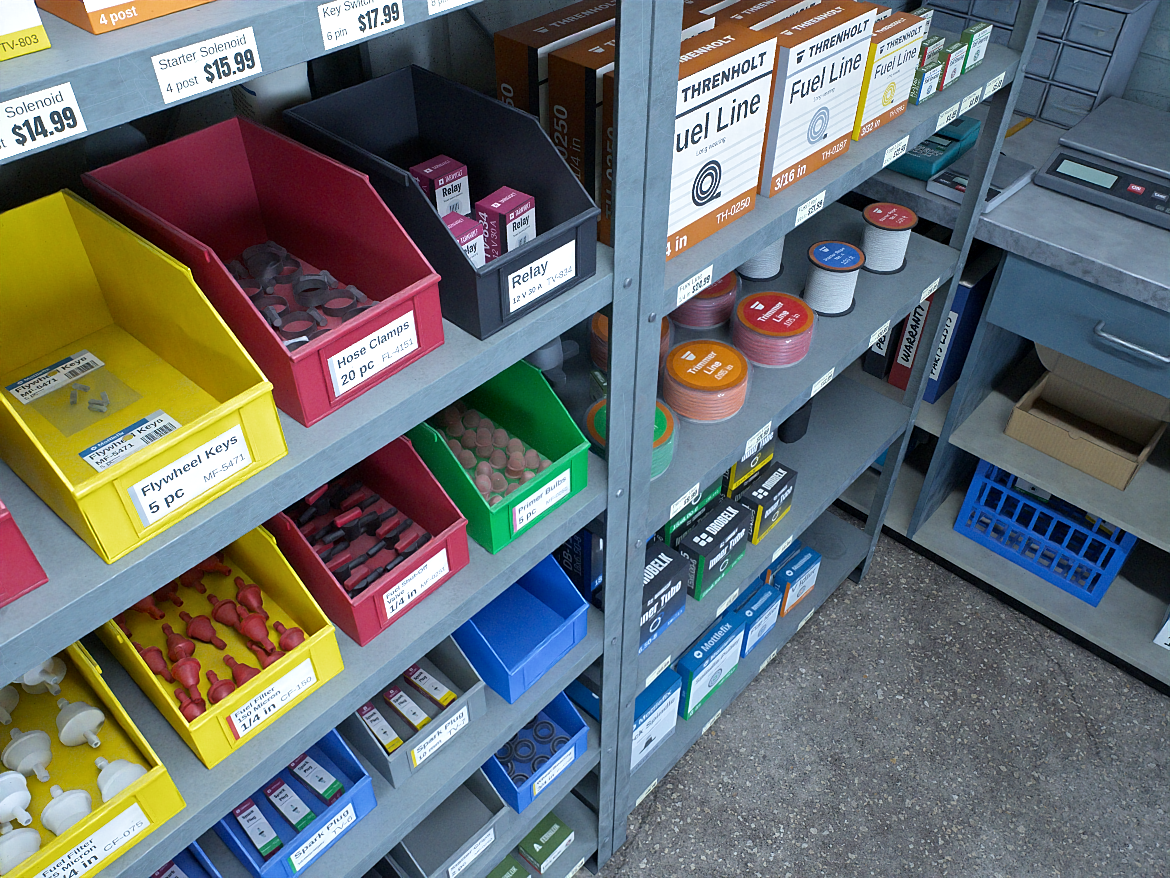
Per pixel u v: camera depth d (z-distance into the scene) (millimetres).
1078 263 1591
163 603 942
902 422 1877
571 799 1706
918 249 1664
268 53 527
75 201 715
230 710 801
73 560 624
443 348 792
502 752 1440
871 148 1195
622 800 1641
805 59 1016
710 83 909
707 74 899
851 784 1859
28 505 659
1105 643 1985
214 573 970
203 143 809
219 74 511
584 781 1731
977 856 1759
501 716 1174
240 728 821
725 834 1785
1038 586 2092
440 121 916
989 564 2136
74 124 468
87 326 790
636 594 1264
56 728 842
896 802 1834
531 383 1040
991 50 1433
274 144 804
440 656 1187
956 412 1947
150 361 770
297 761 1098
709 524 1529
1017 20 1415
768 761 1893
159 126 960
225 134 821
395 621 933
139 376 756
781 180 1102
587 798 1708
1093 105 1864
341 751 1062
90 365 761
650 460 1109
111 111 479
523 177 872
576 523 1052
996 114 1505
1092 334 1651
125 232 682
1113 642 1986
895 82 1209
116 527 611
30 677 813
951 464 2143
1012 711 1979
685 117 905
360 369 732
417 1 583
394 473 992
